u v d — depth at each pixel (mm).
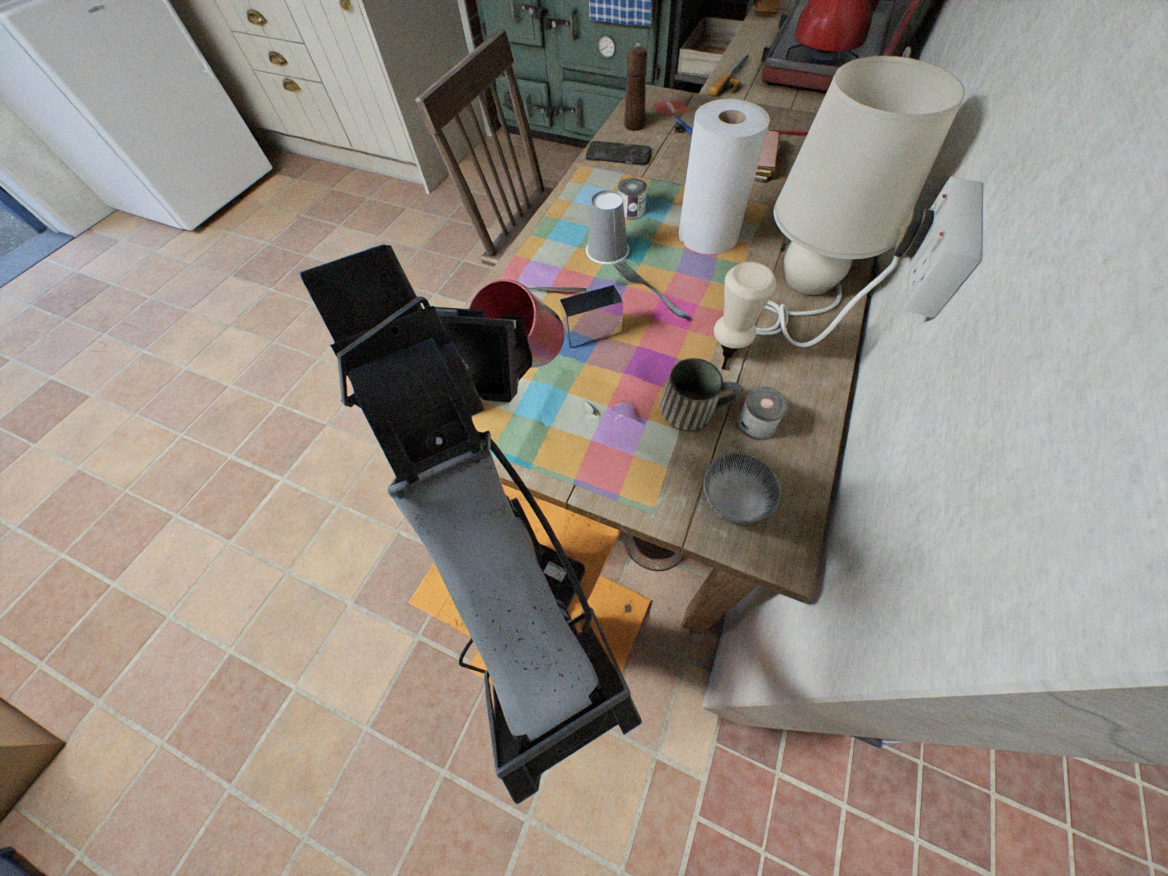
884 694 400
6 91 1872
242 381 1795
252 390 1771
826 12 1278
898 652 398
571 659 285
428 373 261
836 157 663
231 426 1690
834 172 675
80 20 1684
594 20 1999
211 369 1829
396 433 259
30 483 1594
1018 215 451
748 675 855
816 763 1138
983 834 1062
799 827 1078
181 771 1166
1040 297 372
